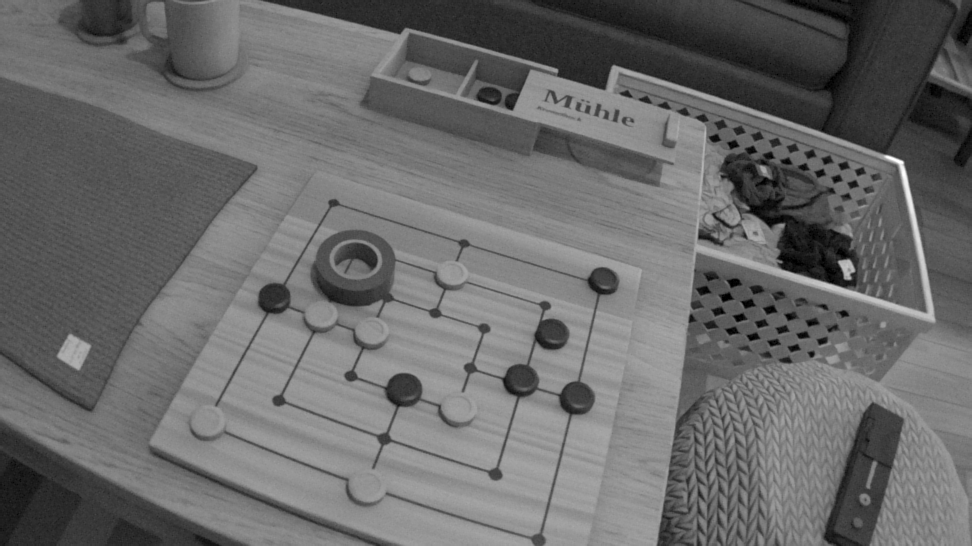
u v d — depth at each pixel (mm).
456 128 763
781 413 724
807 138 1287
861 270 1317
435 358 562
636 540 493
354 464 487
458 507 479
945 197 1678
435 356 563
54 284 542
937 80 1695
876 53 1184
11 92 691
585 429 540
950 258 1513
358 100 782
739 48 1266
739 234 1152
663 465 540
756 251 1118
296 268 597
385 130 755
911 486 681
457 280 609
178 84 747
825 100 1283
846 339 1065
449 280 608
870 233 1322
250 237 626
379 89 754
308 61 817
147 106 720
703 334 1233
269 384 517
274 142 715
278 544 445
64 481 725
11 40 762
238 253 611
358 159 718
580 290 635
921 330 1008
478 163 744
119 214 609
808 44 1225
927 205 1637
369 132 749
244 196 658
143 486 449
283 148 711
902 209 1202
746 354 1132
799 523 636
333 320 559
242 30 841
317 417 507
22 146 641
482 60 816
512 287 625
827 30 1216
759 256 1111
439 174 723
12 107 676
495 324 595
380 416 518
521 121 740
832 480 681
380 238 610
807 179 1244
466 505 481
